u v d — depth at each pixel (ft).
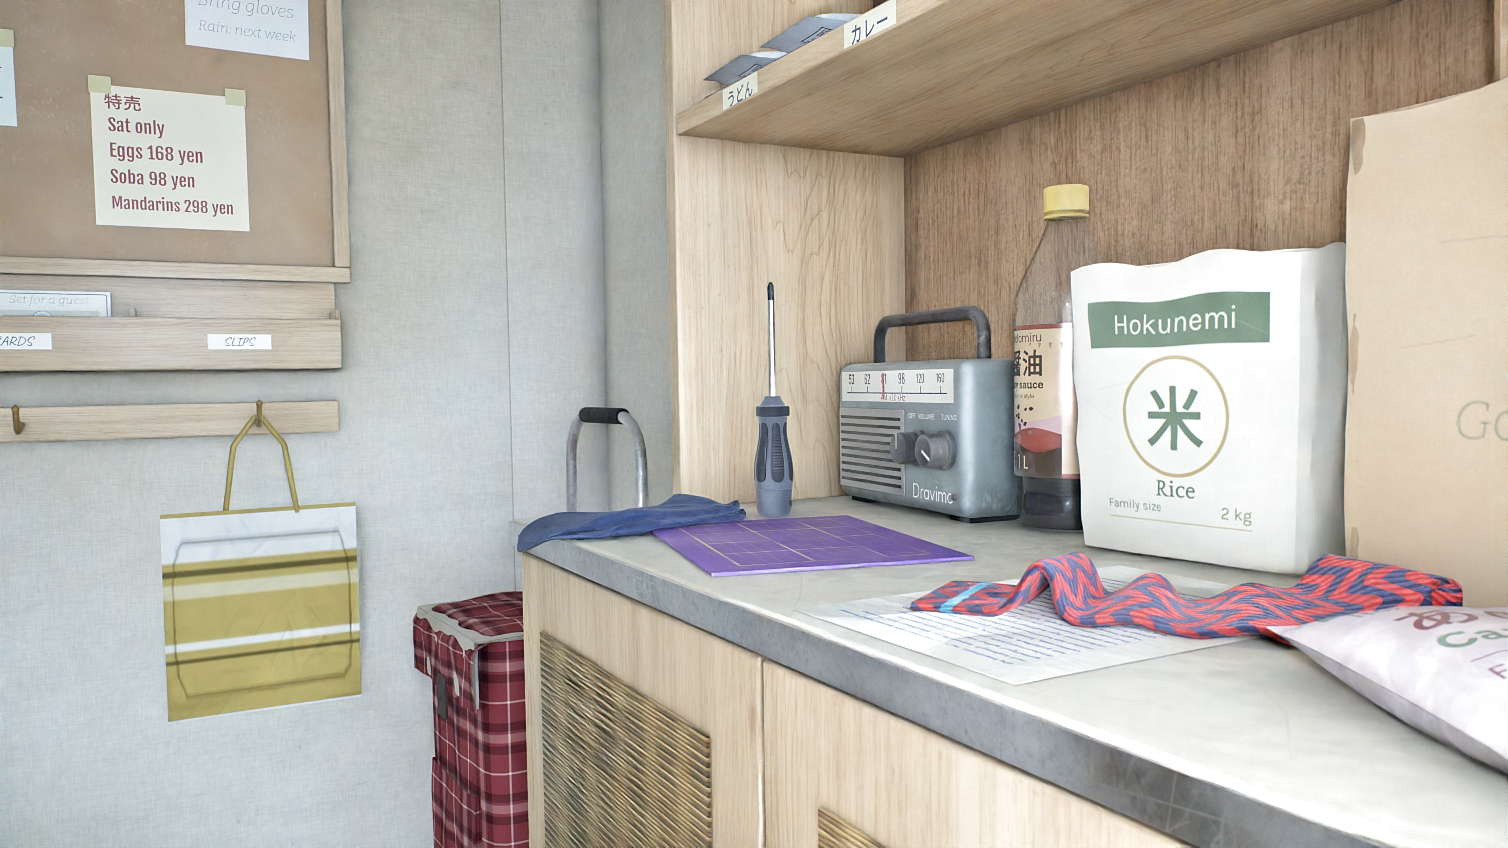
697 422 3.432
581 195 6.363
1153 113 2.828
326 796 5.800
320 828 5.790
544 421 6.301
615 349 6.316
